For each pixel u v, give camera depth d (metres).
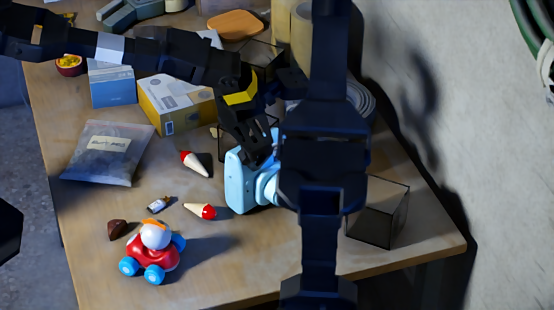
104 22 2.051
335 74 1.105
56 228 2.762
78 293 1.516
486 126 1.502
